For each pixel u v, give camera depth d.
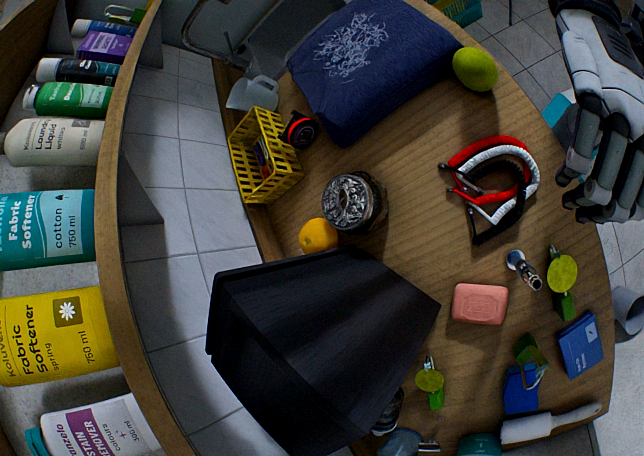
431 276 0.362
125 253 0.288
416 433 0.363
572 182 0.210
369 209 0.348
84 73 0.184
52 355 0.083
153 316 0.287
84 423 0.074
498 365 0.286
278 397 0.173
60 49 0.167
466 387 0.318
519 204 0.253
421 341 0.243
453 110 0.316
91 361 0.121
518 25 0.669
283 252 0.560
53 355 0.084
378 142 0.402
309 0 0.552
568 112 0.377
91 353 0.123
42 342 0.078
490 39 0.812
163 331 0.289
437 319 0.357
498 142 0.274
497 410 0.273
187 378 0.279
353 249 0.434
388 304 0.293
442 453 0.328
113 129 0.148
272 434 0.192
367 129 0.405
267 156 0.554
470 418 0.304
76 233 0.151
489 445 0.239
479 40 0.855
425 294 0.365
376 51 0.324
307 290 0.254
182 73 0.542
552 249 0.222
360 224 0.359
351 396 0.148
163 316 0.300
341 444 0.135
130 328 0.113
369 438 0.444
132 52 0.181
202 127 0.536
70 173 0.230
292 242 0.540
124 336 0.107
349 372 0.171
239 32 0.633
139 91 0.397
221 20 0.547
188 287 0.359
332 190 0.372
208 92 0.607
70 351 0.103
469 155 0.311
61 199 0.139
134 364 0.103
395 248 0.398
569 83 0.587
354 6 0.331
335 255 0.389
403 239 0.389
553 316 0.233
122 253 0.284
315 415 0.148
